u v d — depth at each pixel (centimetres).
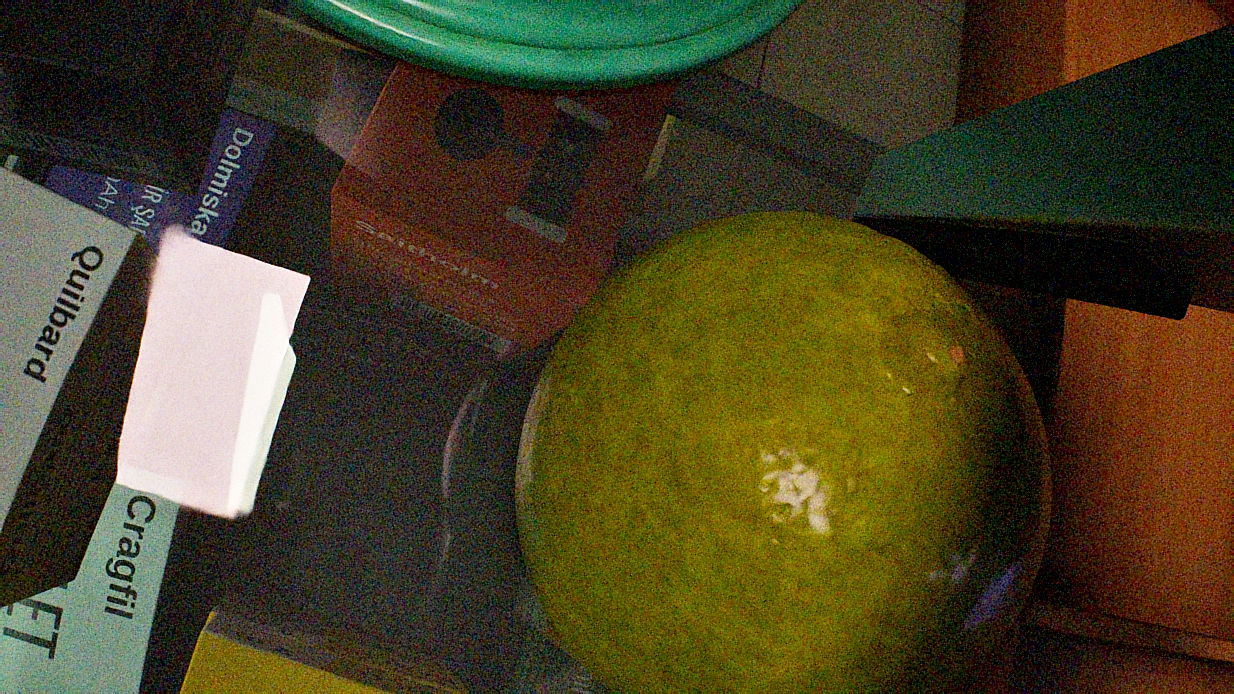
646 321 5.4
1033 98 5.5
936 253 6.6
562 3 8.5
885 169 7.3
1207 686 10.9
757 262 5.5
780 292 5.3
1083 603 10.2
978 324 5.6
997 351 5.6
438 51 8.2
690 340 5.2
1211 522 11.3
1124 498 10.6
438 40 8.2
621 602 5.1
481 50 8.3
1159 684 10.5
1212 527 11.3
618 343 5.5
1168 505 11.0
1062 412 10.4
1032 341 8.2
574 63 8.7
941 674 5.1
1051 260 5.1
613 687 5.9
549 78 8.6
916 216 6.5
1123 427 10.8
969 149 6.1
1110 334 10.9
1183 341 11.5
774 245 5.6
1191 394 11.4
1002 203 5.5
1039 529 5.3
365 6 8.0
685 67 9.2
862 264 5.5
